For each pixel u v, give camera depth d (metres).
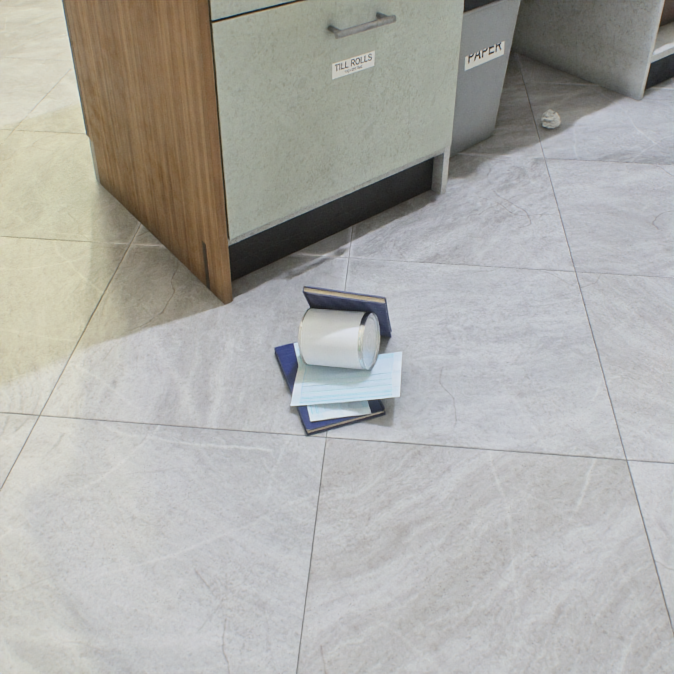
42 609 0.915
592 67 2.176
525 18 2.303
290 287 1.418
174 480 1.067
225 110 1.200
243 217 1.316
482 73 1.760
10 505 1.031
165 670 0.859
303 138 1.331
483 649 0.883
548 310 1.374
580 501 1.048
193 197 1.328
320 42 1.267
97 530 1.002
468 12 1.615
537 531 1.009
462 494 1.055
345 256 1.499
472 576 0.956
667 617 0.917
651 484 1.072
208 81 1.158
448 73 1.508
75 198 1.657
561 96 2.116
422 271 1.463
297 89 1.277
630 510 1.038
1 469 1.078
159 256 1.490
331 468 1.087
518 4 1.741
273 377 1.230
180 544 0.987
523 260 1.496
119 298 1.385
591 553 0.984
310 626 0.902
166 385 1.213
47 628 0.896
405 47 1.400
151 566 0.961
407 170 1.626
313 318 1.180
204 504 1.036
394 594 0.936
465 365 1.258
